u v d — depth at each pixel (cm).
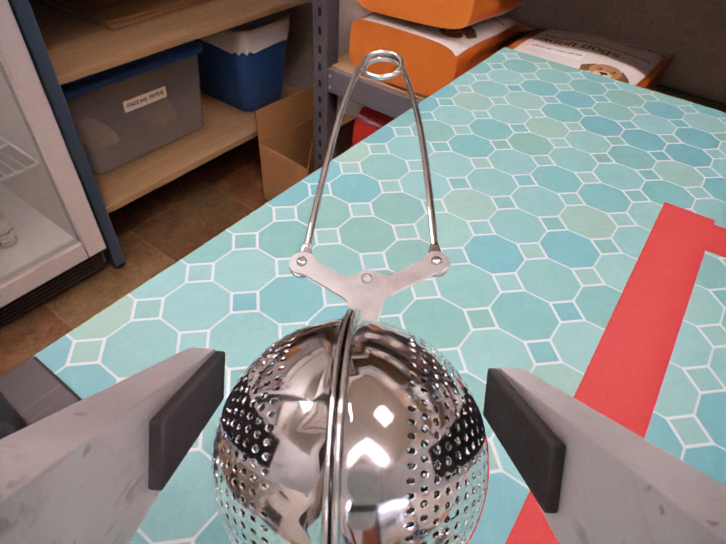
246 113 162.8
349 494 7.0
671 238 34.7
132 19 123.8
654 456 5.5
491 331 28.1
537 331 28.2
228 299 28.8
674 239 34.6
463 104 47.5
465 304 29.4
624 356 27.2
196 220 152.9
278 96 168.7
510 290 30.4
